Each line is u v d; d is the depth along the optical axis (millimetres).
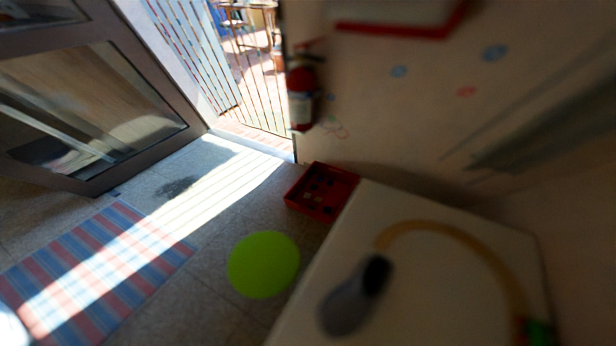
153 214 1040
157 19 1005
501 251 487
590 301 363
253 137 1519
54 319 723
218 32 3916
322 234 951
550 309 408
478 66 404
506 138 493
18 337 671
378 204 589
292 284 800
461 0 302
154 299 768
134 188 1168
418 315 399
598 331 335
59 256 884
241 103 1887
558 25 311
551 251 467
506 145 432
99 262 865
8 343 634
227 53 3123
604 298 349
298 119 696
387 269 444
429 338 373
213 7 2594
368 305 362
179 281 812
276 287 584
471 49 385
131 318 726
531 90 399
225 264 858
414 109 557
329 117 752
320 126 829
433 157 690
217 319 721
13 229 986
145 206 1076
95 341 677
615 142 412
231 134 1545
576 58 333
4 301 765
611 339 318
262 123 1649
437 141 621
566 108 320
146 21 937
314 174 1228
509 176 614
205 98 1501
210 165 1301
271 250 662
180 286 799
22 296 776
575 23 302
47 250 903
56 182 918
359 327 358
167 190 1154
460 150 611
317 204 1069
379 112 623
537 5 303
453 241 507
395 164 827
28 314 735
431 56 425
